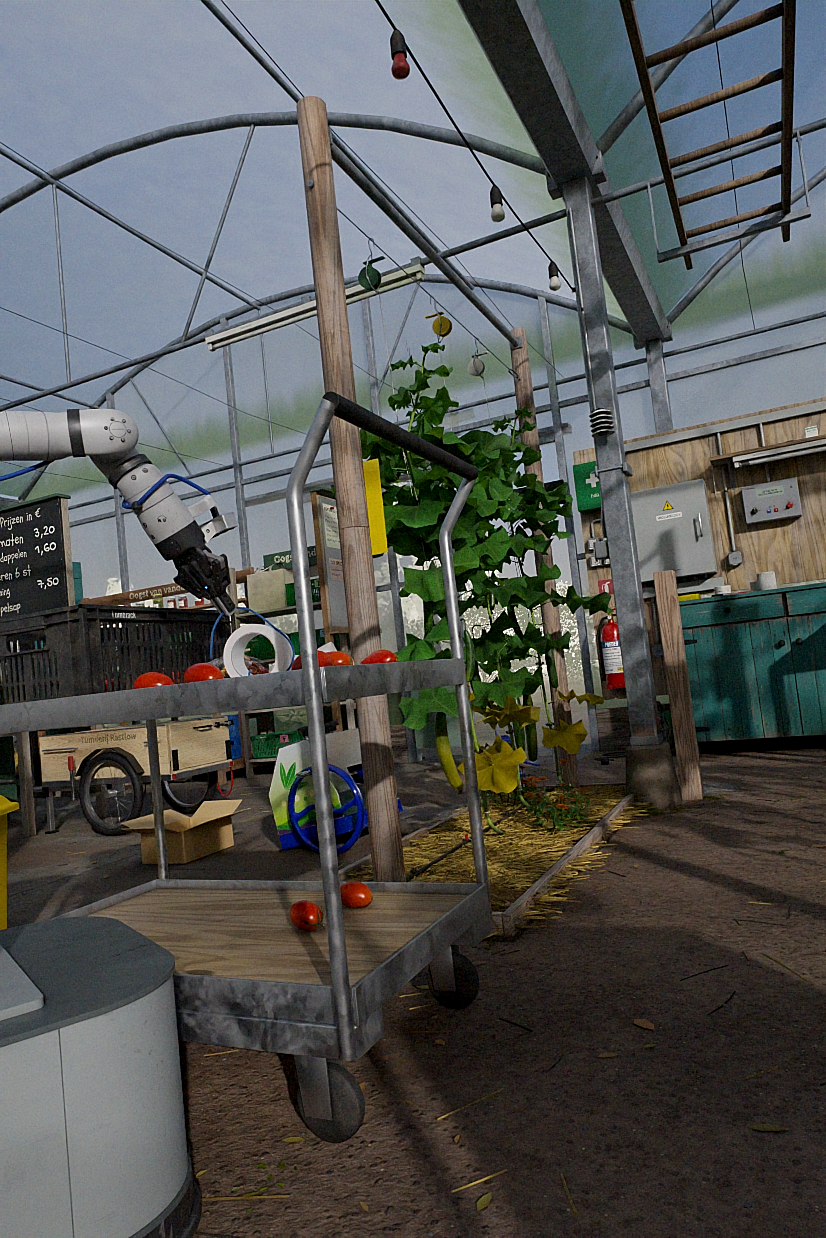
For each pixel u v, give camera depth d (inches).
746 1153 37.95
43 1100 31.52
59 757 163.59
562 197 138.06
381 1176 39.23
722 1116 41.15
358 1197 37.82
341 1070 42.76
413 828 129.50
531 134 119.53
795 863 85.88
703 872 86.17
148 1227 33.40
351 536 78.92
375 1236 35.03
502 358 223.10
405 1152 40.99
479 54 113.11
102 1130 32.64
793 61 88.02
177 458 271.91
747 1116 40.92
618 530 127.50
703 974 59.23
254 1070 51.65
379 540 82.68
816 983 55.68
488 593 113.55
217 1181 40.19
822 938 63.84
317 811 41.31
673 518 191.43
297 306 155.41
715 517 193.44
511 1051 50.55
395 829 77.32
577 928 72.53
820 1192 34.75
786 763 155.23
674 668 129.49
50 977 37.64
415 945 47.62
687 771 128.33
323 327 80.77
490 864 89.54
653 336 200.77
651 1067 46.76
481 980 62.64
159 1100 34.97
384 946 49.31
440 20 109.45
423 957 48.34
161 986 36.13
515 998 58.54
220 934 55.47
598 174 130.77
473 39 110.00
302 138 82.38
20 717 51.90
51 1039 31.94
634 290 174.31
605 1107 43.13
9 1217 30.40
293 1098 47.59
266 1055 53.68
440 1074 48.61
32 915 98.89
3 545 189.59
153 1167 34.16
